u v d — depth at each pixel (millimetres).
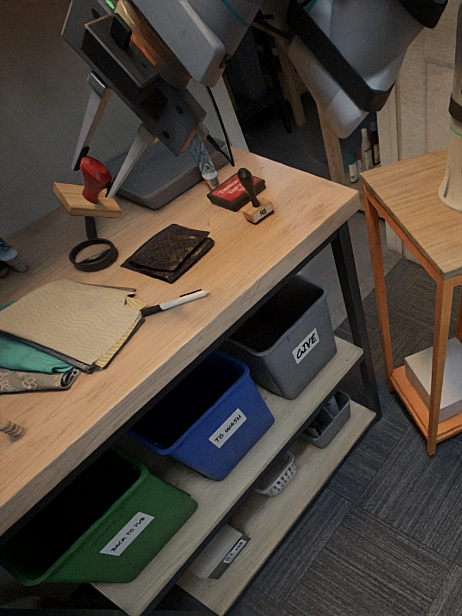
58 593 1122
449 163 713
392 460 1475
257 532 1259
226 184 709
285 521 1275
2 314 522
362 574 1284
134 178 741
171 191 702
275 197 717
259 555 1225
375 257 992
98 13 308
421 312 1827
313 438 1281
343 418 1393
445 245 710
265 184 737
